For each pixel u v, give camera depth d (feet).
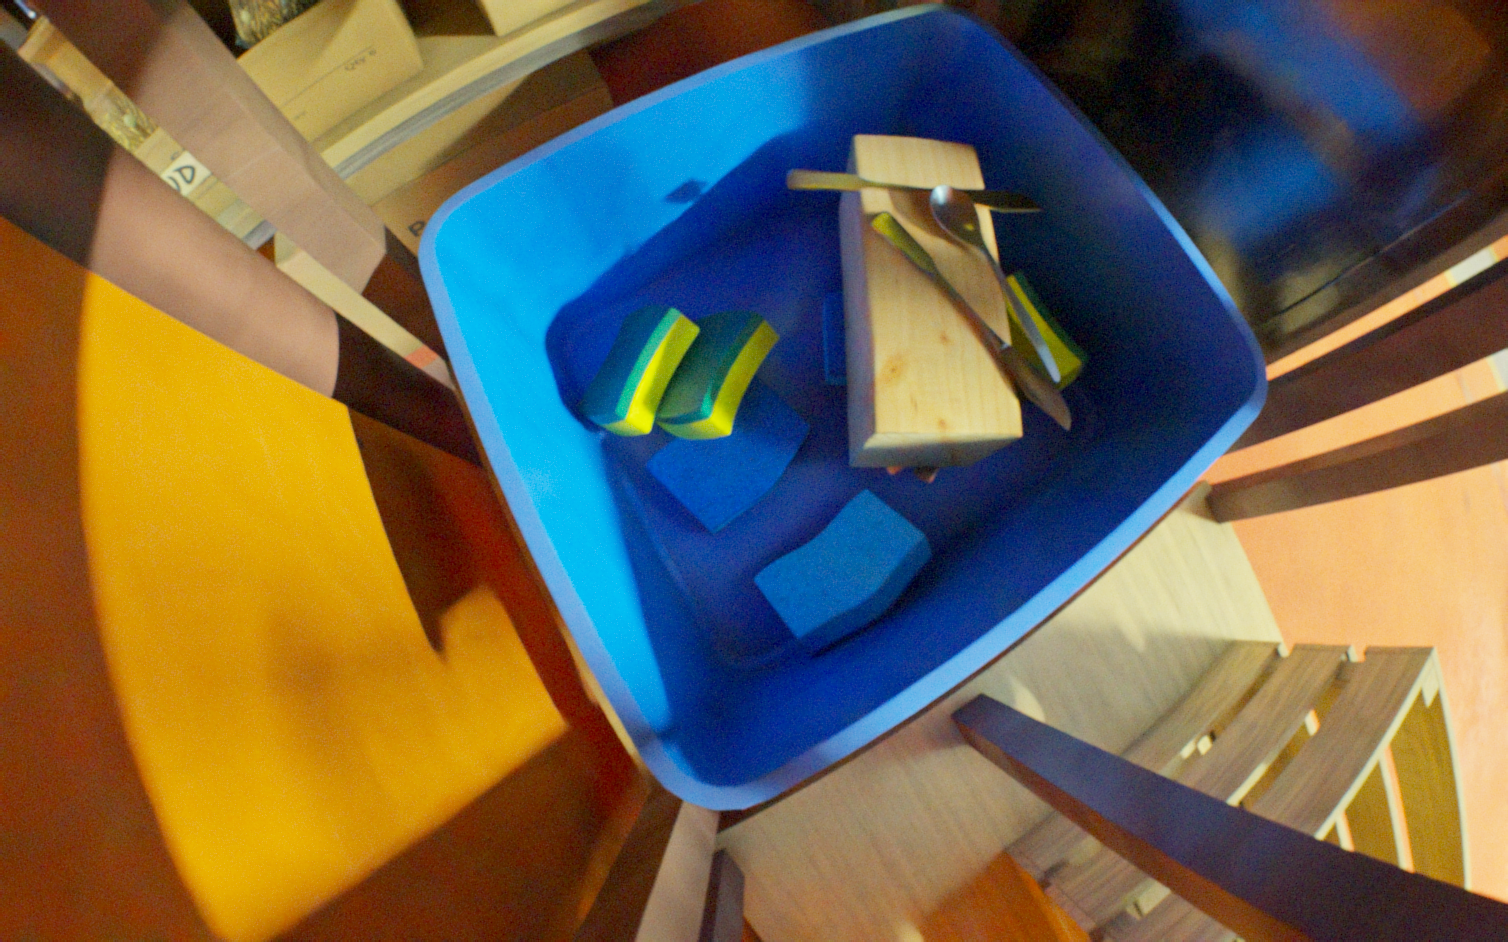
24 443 0.271
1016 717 1.081
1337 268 0.878
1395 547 1.758
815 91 1.157
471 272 1.028
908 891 1.190
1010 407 0.976
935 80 1.259
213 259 0.680
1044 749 0.890
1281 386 0.950
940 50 1.178
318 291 1.420
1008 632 0.750
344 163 1.085
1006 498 1.314
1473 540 1.741
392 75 0.945
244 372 0.728
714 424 1.131
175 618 0.411
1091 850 1.173
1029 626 0.752
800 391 1.380
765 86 1.079
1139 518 0.790
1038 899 1.096
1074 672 1.335
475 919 0.573
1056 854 1.060
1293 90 0.768
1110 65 1.191
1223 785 0.877
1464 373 2.020
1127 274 1.086
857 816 1.250
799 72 1.086
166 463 0.487
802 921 1.171
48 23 0.348
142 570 0.390
